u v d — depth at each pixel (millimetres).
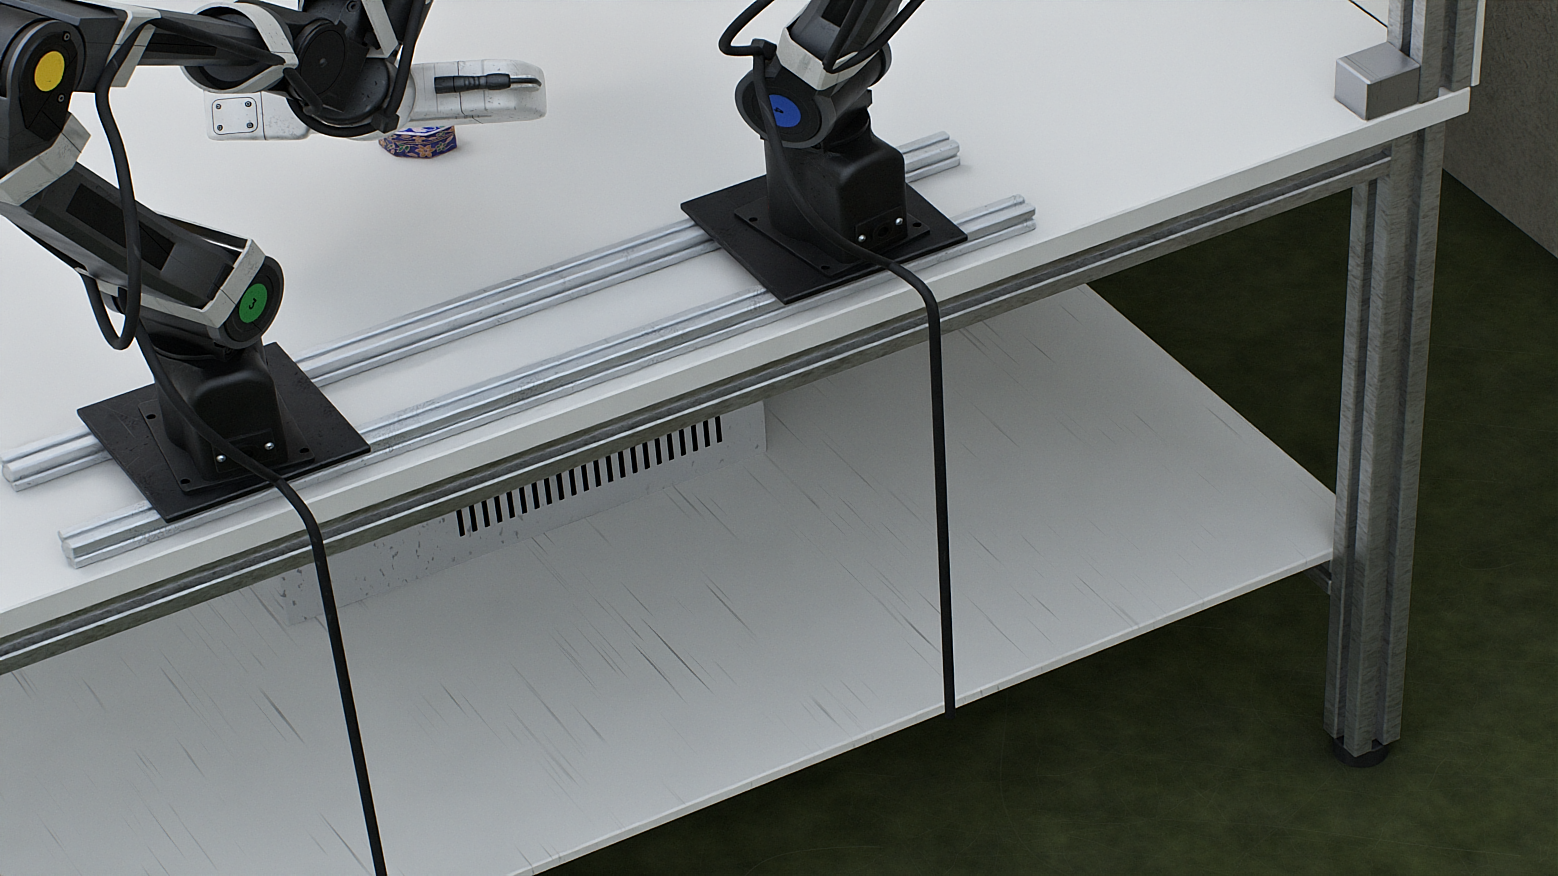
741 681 3037
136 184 2760
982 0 2887
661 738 2994
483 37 2878
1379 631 3161
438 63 2557
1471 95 3764
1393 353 2938
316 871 2905
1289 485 3180
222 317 2396
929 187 2720
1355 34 2835
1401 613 3143
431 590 3129
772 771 2964
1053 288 2720
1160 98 2786
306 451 2496
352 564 3094
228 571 2525
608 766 2974
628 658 3061
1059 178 2721
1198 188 2712
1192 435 3232
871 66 2572
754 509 3186
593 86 2826
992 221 2656
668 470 3196
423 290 2657
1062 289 2725
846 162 2566
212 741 3012
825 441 3245
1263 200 2771
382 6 2463
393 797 2959
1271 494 3173
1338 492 3073
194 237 2371
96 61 2208
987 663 3040
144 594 2510
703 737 2993
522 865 2901
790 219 2623
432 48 2870
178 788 2975
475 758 2986
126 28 2211
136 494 2512
